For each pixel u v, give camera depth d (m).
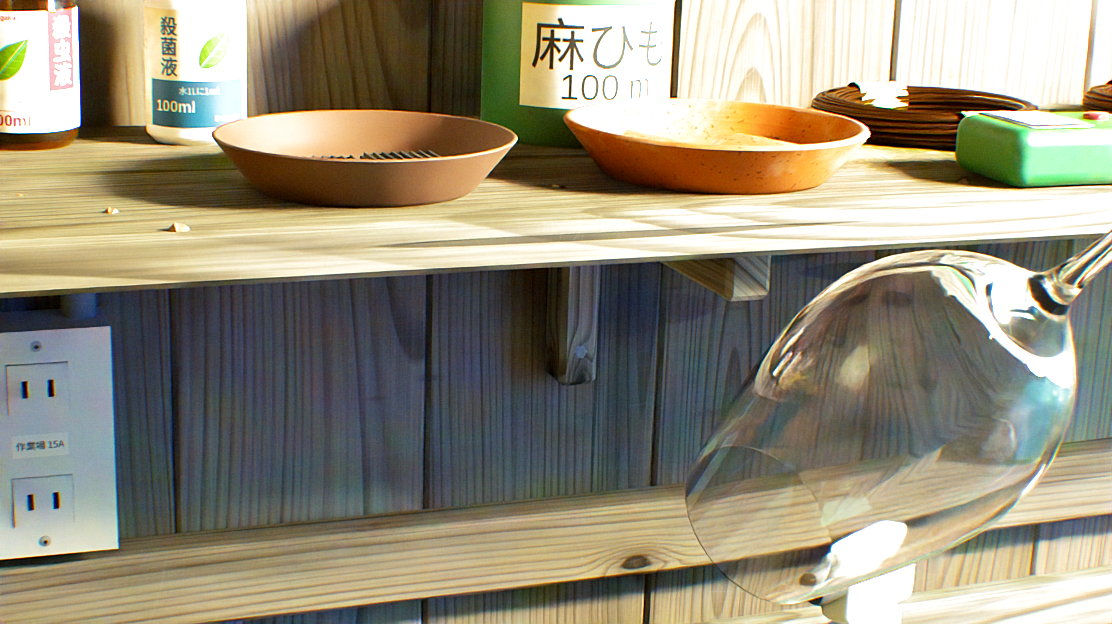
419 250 0.708
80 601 0.933
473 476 1.029
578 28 0.862
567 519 1.022
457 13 0.955
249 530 0.979
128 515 0.962
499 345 1.013
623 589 1.083
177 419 0.959
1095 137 0.821
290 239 0.688
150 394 0.949
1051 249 1.129
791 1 1.021
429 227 0.707
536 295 1.013
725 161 0.760
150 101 0.853
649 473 1.070
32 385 0.884
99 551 0.942
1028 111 0.858
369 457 1.003
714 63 1.015
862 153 0.893
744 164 0.762
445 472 1.022
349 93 0.945
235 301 0.952
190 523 0.976
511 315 1.011
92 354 0.891
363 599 0.990
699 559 1.060
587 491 1.057
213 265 0.680
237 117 0.860
